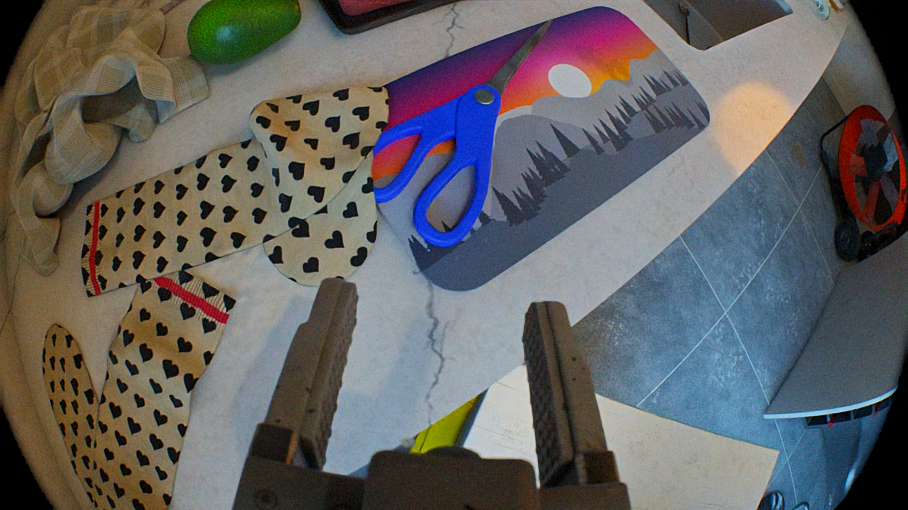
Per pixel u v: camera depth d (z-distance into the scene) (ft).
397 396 0.720
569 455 0.284
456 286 0.773
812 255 4.454
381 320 0.757
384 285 0.775
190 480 0.621
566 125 0.898
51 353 0.626
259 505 0.198
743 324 4.030
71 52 0.744
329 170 0.778
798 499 3.327
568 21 1.007
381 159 0.832
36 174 0.555
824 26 1.566
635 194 0.881
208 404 0.675
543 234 0.818
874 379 1.925
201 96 0.851
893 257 2.728
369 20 0.943
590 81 0.946
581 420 0.308
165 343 0.675
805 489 3.374
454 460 0.190
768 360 3.929
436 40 0.954
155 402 0.651
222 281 0.746
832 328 3.632
